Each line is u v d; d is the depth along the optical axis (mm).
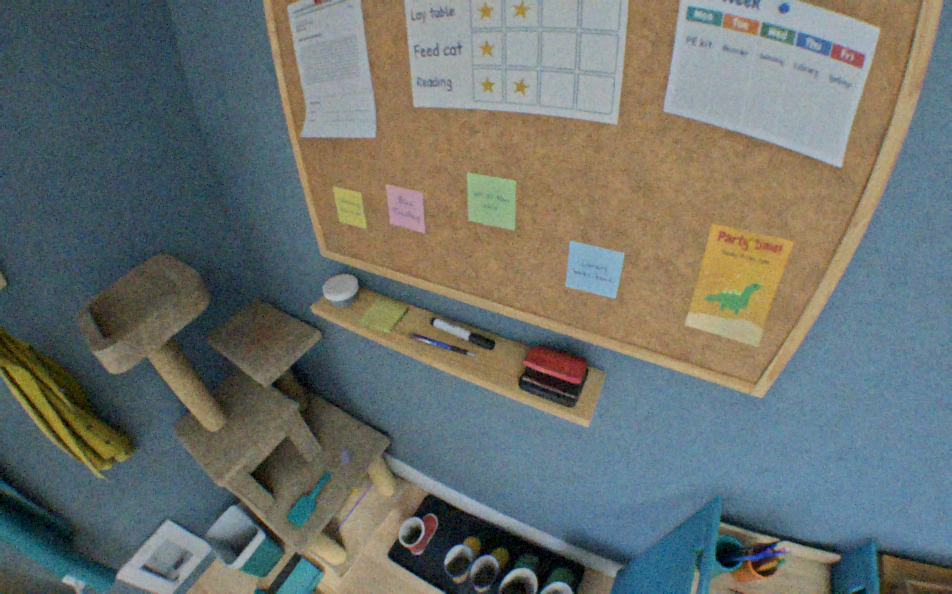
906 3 134
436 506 1418
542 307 577
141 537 858
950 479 297
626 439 675
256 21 517
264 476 1094
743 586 546
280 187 768
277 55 523
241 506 1264
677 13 265
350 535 1287
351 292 747
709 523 574
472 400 868
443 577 1183
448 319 726
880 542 443
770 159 295
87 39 465
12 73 352
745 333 398
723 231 366
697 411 545
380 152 556
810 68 224
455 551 1123
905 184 222
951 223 201
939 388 275
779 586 521
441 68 422
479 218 537
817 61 216
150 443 882
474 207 530
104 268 683
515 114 418
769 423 477
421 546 1208
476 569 1105
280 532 946
